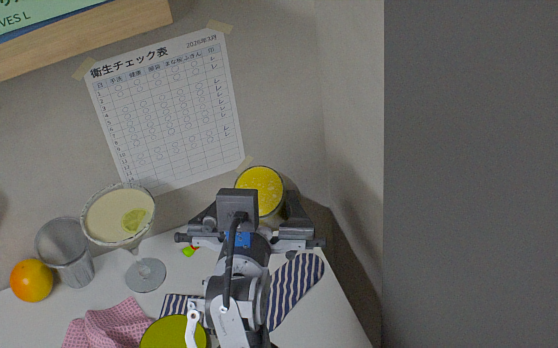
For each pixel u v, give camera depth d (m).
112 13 0.700
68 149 1.031
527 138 0.482
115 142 1.055
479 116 0.543
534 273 0.538
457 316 0.744
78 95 0.972
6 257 1.134
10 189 1.039
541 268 0.524
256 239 0.768
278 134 1.177
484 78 0.513
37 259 1.141
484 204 0.588
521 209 0.526
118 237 1.026
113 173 1.098
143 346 0.909
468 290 0.688
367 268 1.249
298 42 1.056
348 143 1.095
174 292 1.144
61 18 0.703
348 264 1.387
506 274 0.590
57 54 0.689
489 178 0.562
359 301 1.405
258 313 0.692
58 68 0.929
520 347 0.608
